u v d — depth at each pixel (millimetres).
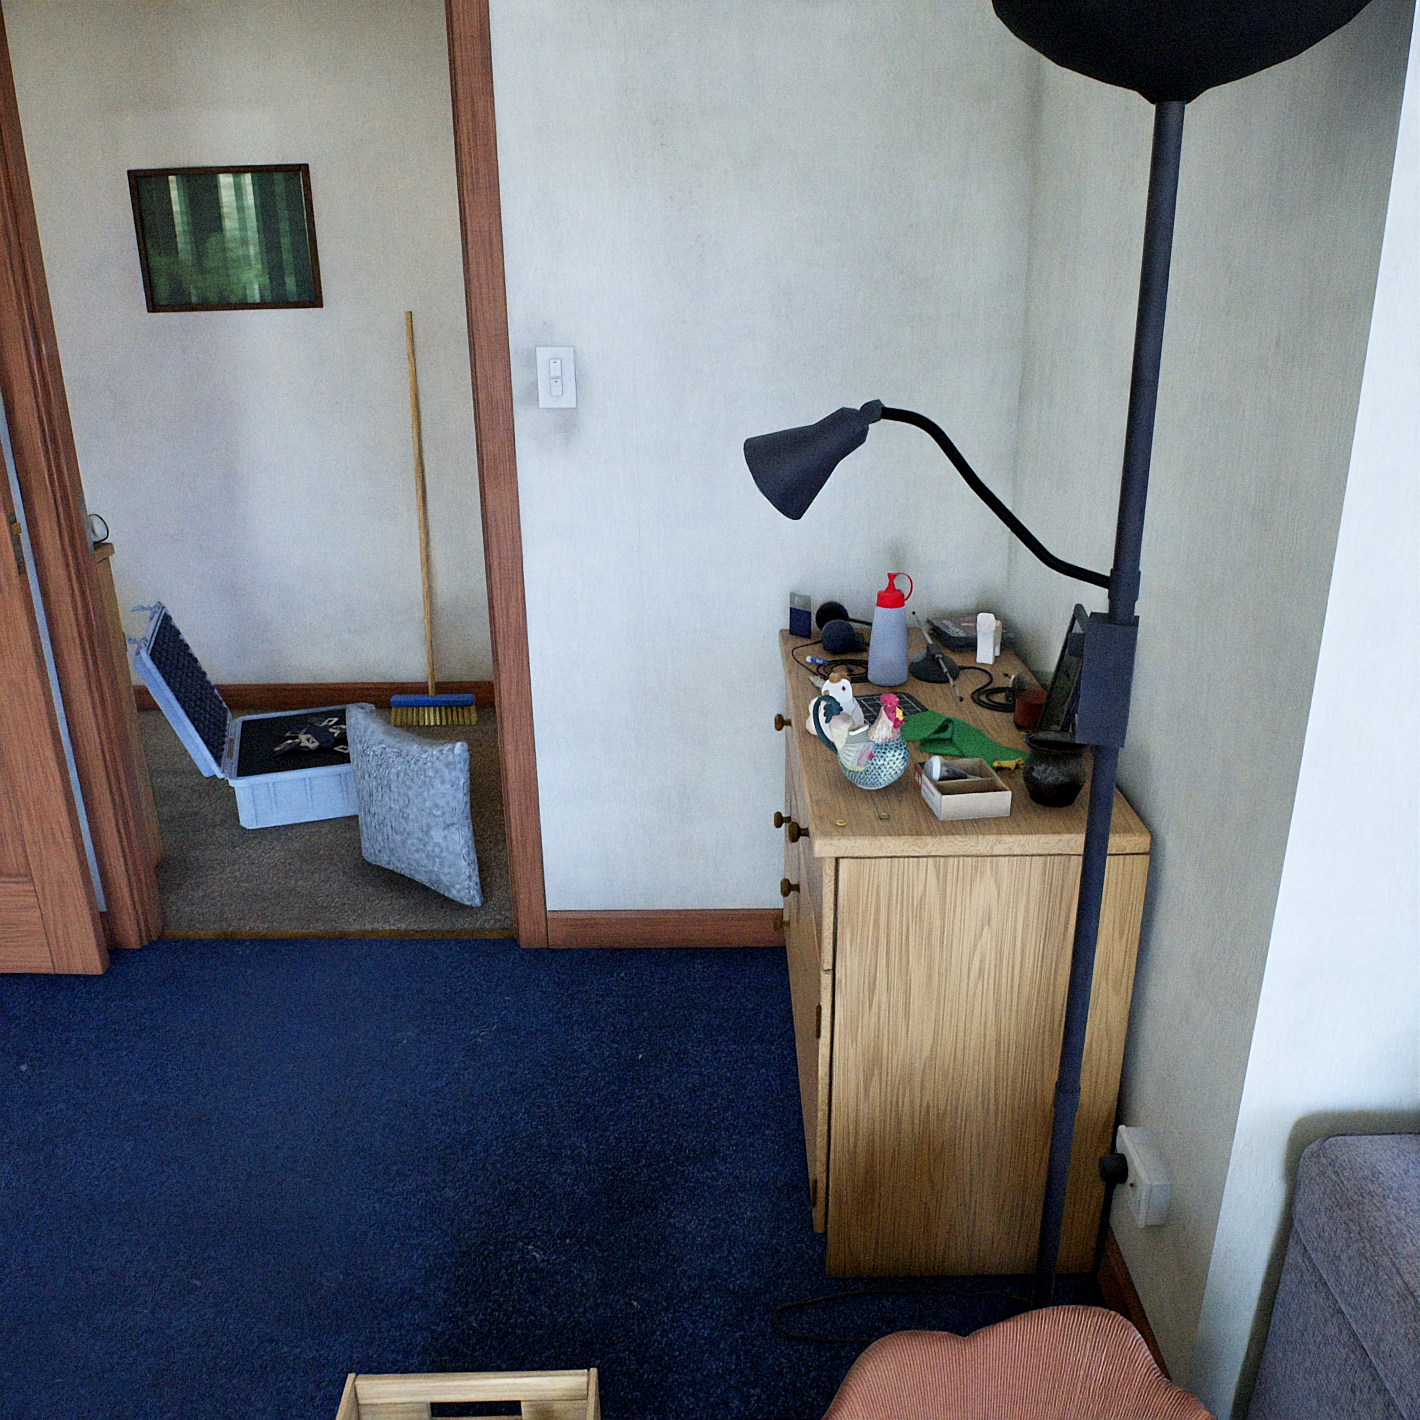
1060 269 2049
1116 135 1743
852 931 1643
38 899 2595
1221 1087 1414
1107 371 1811
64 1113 2233
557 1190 2044
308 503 4039
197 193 3693
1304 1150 1383
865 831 1611
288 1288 1845
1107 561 1827
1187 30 918
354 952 2761
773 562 2471
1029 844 1596
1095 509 1882
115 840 2681
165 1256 1904
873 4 2115
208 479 4012
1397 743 1206
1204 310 1440
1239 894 1365
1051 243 2100
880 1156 1776
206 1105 2256
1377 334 1068
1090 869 1276
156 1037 2458
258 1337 1757
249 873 3125
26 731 2454
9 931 2622
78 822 2559
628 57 2148
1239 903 1365
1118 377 1761
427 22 3534
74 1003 2573
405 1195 2034
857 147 2198
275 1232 1954
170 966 2710
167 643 3376
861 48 2140
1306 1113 1365
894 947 1652
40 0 3508
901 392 2351
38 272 2326
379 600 4155
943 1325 1768
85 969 2651
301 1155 2127
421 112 3620
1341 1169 1255
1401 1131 1314
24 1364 1706
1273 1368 1376
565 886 2732
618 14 2123
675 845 2695
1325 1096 1357
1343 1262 1202
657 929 2752
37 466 2391
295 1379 1689
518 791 2634
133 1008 2555
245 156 3663
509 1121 2211
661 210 2238
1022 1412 1195
